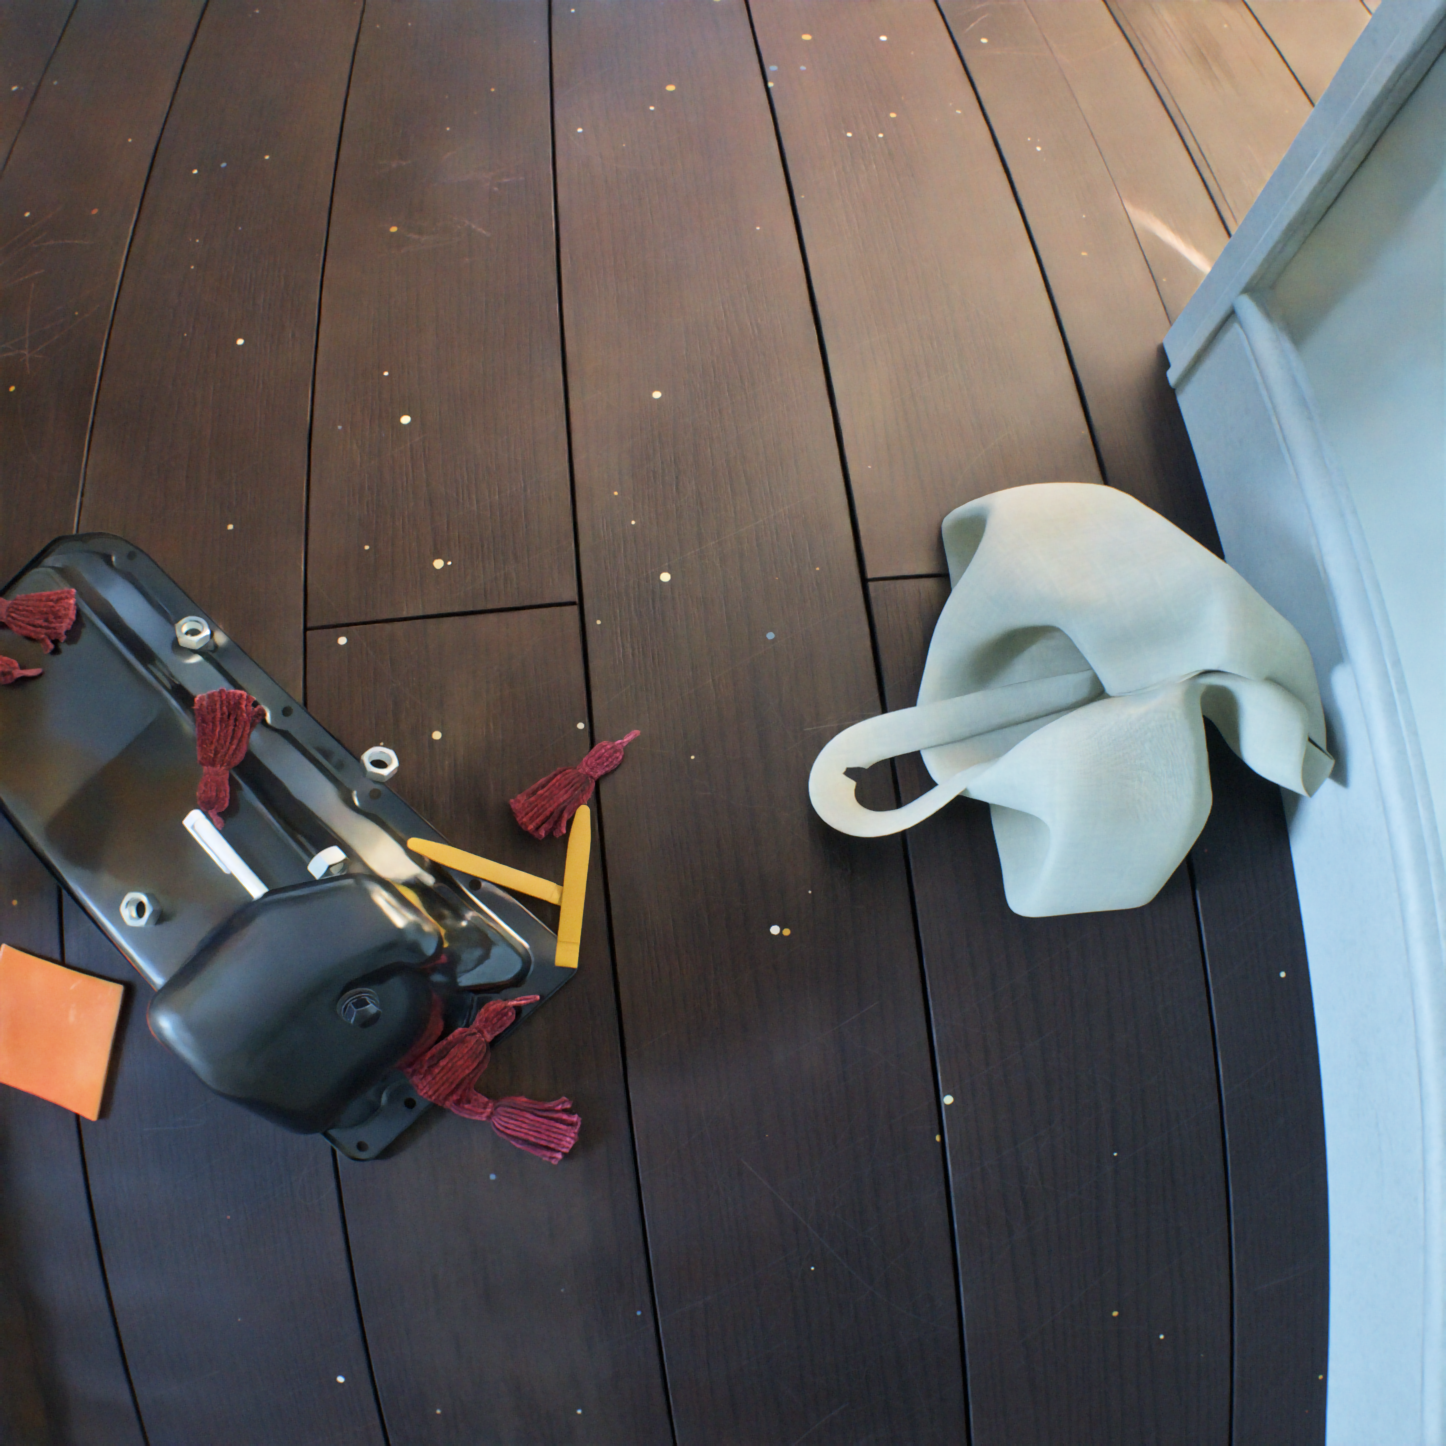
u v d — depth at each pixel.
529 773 0.831
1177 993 0.793
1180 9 1.087
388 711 0.842
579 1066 0.776
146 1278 0.720
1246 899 0.812
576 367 0.922
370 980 0.639
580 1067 0.776
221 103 1.020
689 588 0.871
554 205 0.984
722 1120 0.768
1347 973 0.741
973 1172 0.758
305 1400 0.699
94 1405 0.684
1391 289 0.612
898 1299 0.733
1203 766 0.729
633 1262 0.739
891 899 0.810
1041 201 0.983
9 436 0.907
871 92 1.019
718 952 0.799
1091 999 0.792
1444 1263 0.580
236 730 0.732
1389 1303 0.638
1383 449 0.665
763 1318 0.728
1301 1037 0.783
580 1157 0.759
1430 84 0.501
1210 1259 0.737
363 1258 0.734
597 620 0.863
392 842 0.800
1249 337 0.769
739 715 0.845
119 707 0.766
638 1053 0.779
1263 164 1.012
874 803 0.829
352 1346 0.714
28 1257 0.718
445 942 0.653
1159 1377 0.711
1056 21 1.066
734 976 0.795
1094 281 0.957
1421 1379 0.573
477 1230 0.742
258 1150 0.753
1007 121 1.013
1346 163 0.599
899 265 0.956
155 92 1.031
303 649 0.857
